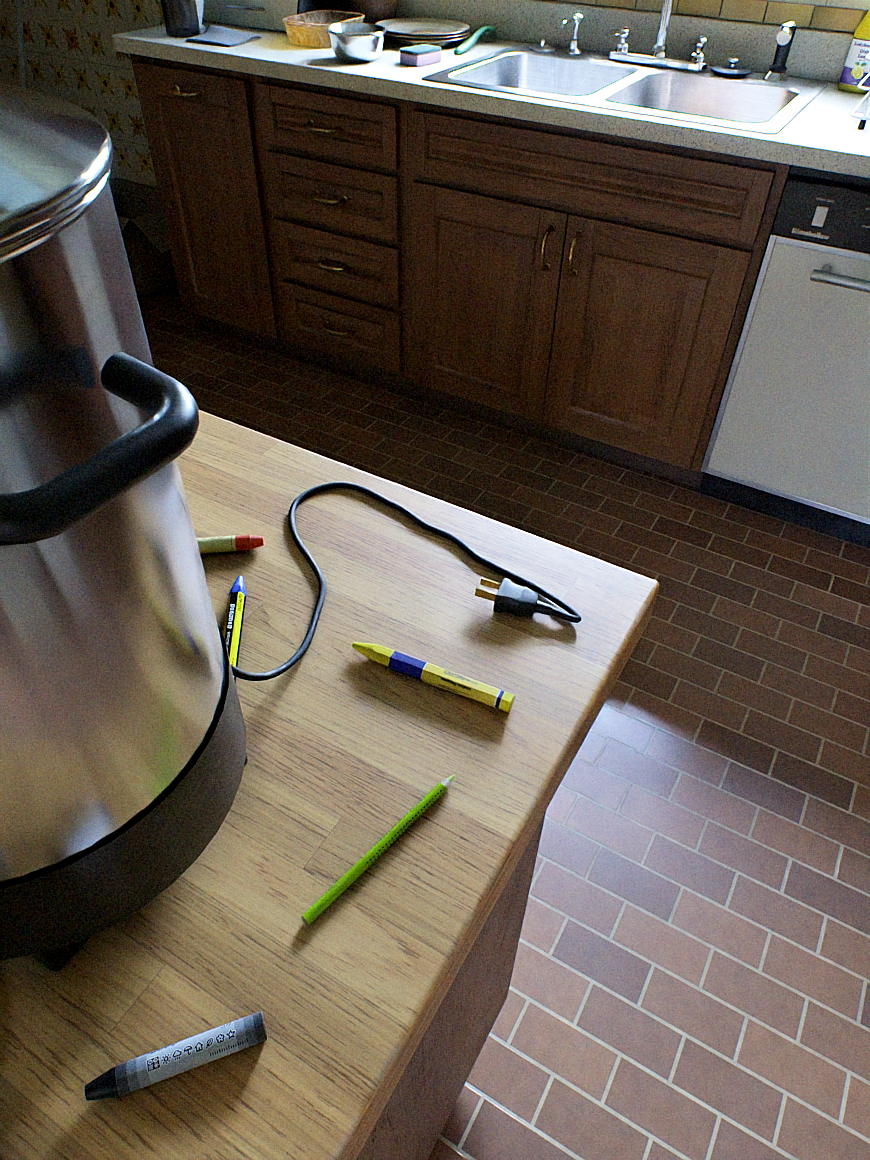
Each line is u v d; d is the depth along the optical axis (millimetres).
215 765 407
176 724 362
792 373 1838
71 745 311
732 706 1688
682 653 1795
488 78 2085
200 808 402
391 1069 378
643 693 1708
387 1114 642
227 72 2162
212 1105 362
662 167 1731
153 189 3163
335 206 2224
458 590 613
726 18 2003
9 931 360
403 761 499
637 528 2118
